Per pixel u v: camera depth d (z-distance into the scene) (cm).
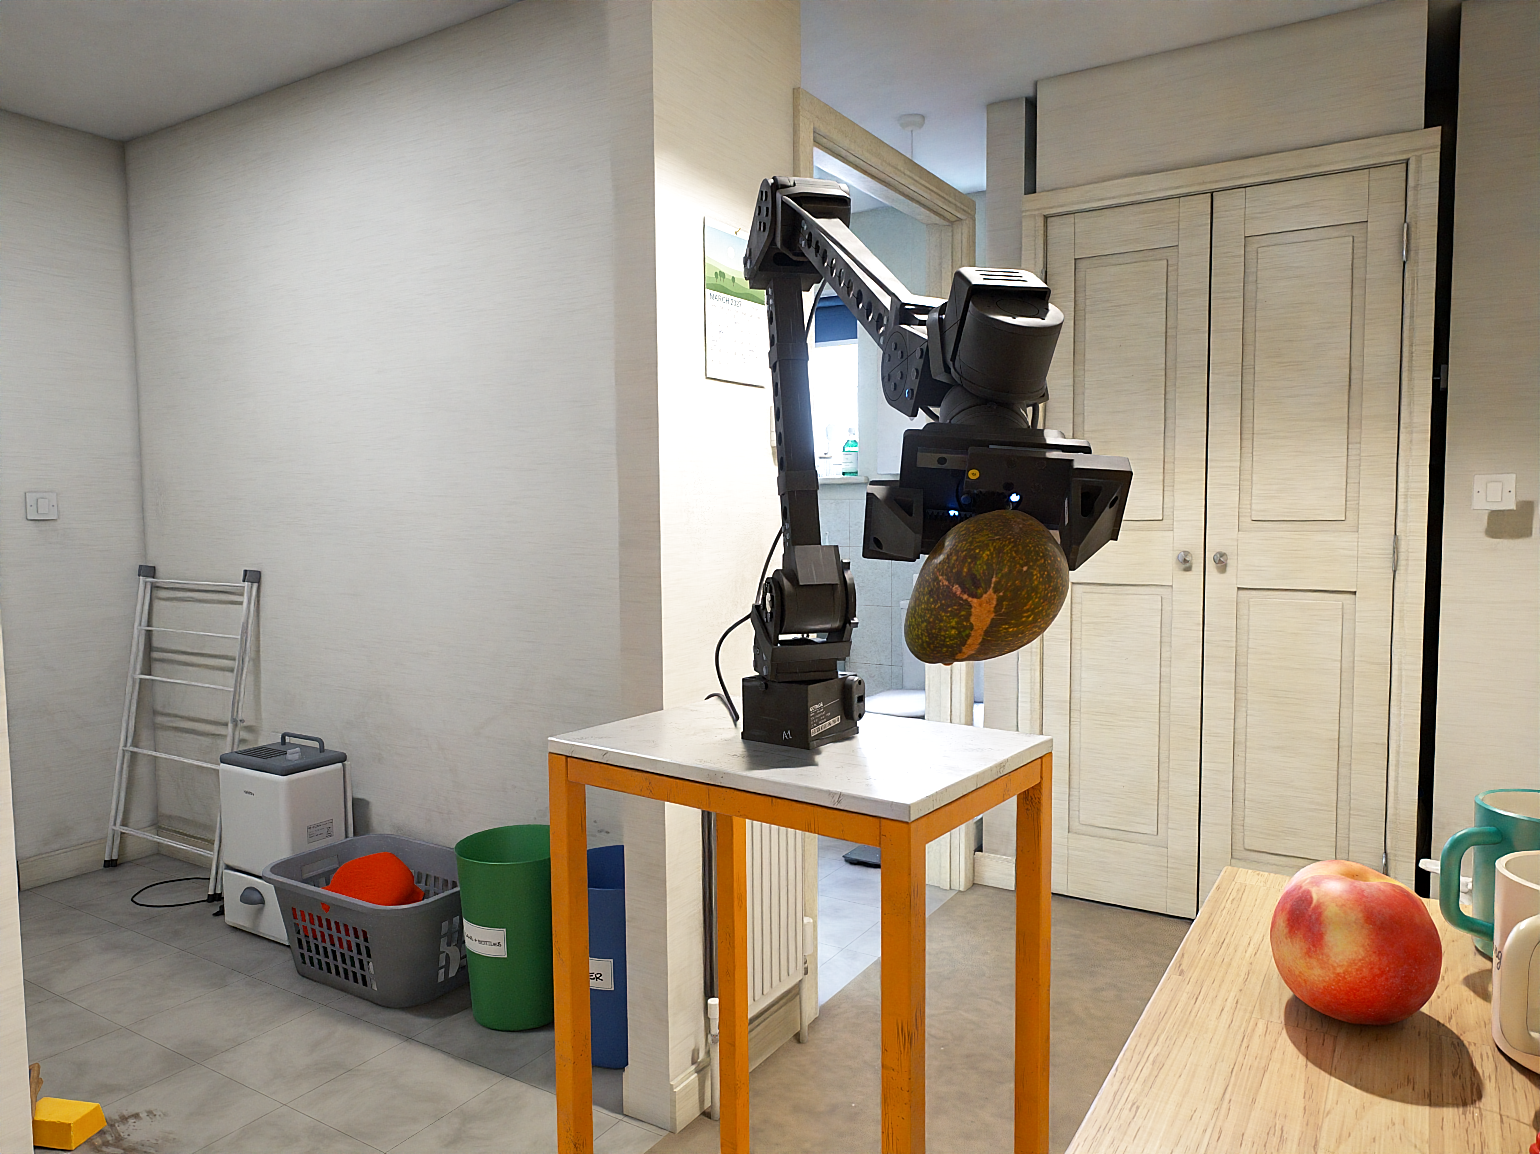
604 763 109.8
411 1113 206.9
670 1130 200.2
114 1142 198.3
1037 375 63.8
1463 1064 53.4
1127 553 300.0
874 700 389.0
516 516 266.4
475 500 273.8
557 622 261.4
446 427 277.8
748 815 98.4
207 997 256.7
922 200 288.5
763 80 216.8
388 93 281.2
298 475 312.4
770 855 215.2
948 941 285.7
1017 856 112.9
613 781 108.8
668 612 194.9
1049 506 61.7
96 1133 201.2
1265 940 68.7
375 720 300.9
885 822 89.3
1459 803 270.1
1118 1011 245.7
